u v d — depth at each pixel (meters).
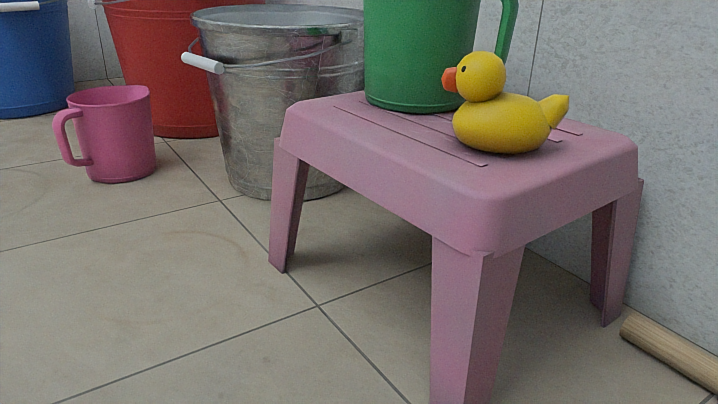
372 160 0.441
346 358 0.491
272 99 0.696
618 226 0.487
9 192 0.788
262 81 0.684
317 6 0.878
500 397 0.453
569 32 0.561
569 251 0.626
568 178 0.406
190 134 1.014
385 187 0.431
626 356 0.503
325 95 0.713
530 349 0.509
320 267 0.629
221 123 0.762
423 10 0.472
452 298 0.393
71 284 0.583
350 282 0.603
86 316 0.534
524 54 0.617
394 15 0.482
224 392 0.450
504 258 0.378
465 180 0.378
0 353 0.482
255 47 0.661
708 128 0.466
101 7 1.375
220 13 0.827
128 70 0.978
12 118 1.106
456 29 0.488
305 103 0.549
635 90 0.515
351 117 0.509
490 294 0.381
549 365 0.490
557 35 0.574
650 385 0.470
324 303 0.566
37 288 0.574
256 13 0.865
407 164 0.412
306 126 0.514
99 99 0.863
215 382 0.460
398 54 0.497
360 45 0.722
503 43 0.481
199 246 0.664
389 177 0.426
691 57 0.466
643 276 0.552
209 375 0.467
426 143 0.444
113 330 0.516
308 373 0.473
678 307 0.527
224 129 0.762
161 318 0.535
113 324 0.525
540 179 0.389
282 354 0.494
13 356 0.479
